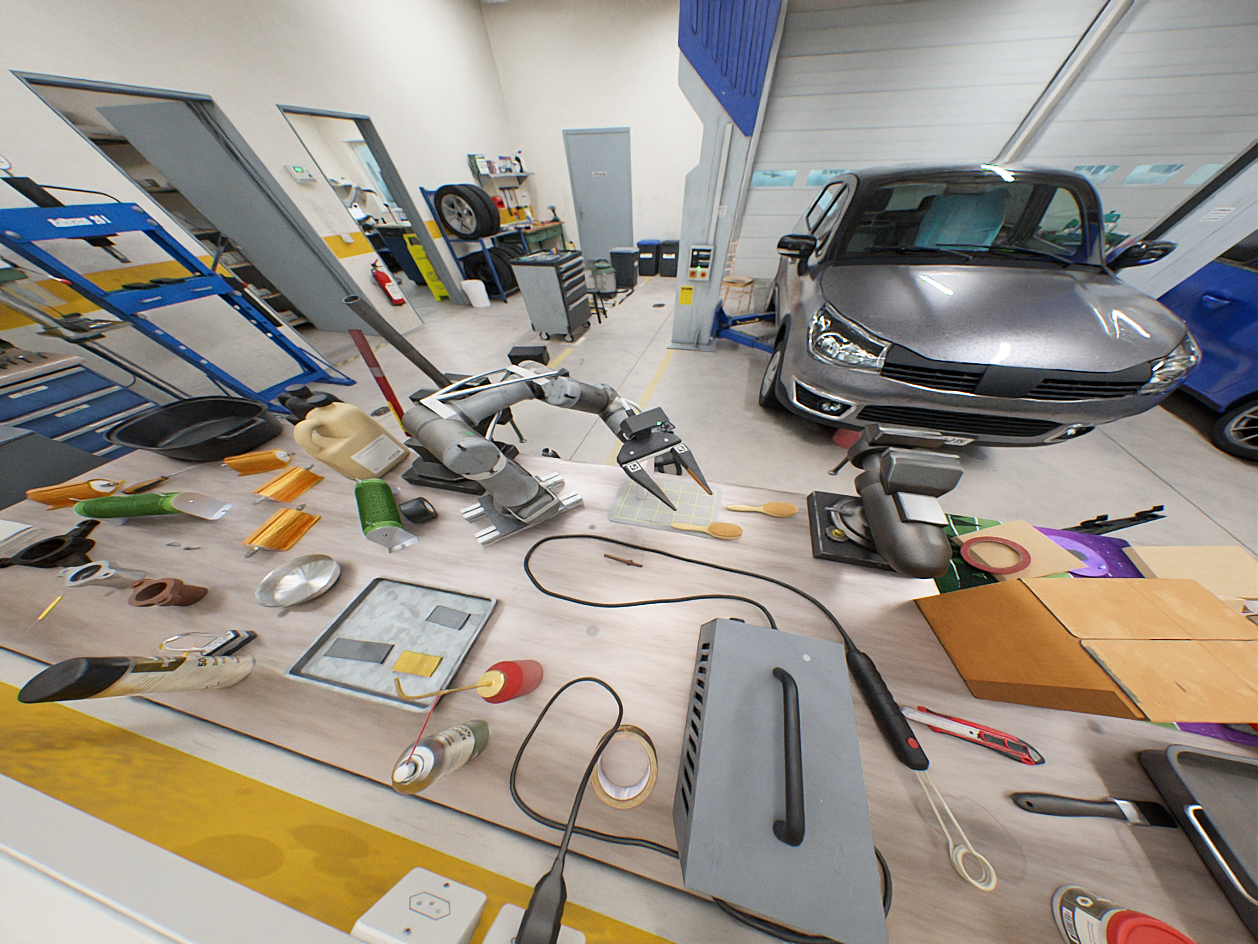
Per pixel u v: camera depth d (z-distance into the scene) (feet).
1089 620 1.440
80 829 0.893
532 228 16.309
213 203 9.349
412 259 16.945
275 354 9.411
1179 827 1.459
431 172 12.434
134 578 2.384
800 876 1.033
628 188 16.704
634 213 17.595
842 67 12.069
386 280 11.363
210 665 1.786
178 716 1.815
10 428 3.585
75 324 5.458
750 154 14.249
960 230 8.284
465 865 1.246
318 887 1.017
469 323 13.702
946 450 7.247
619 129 14.852
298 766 1.619
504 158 15.047
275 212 9.160
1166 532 5.578
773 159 14.476
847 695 1.384
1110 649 1.352
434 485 3.016
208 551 2.594
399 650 2.031
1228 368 7.352
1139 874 1.364
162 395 7.659
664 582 2.353
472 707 1.818
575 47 13.061
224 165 8.343
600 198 17.333
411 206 12.174
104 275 6.590
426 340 12.369
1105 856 1.401
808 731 1.297
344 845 1.203
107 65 6.098
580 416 8.423
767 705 1.362
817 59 12.031
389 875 1.122
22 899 0.737
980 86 11.805
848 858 1.058
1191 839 1.417
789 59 12.160
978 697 1.794
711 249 8.706
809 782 1.190
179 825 1.120
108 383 5.908
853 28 11.360
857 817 1.125
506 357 11.151
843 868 1.043
